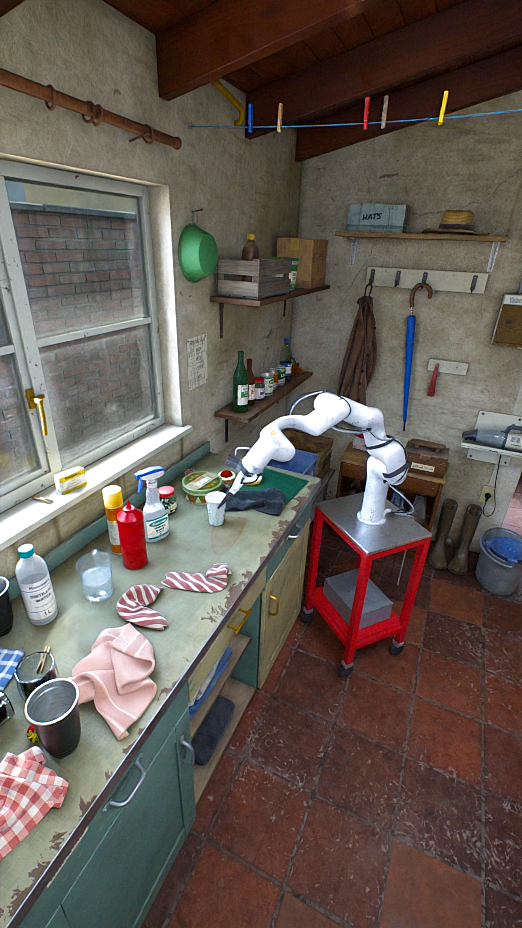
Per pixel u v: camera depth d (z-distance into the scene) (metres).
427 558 2.901
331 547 2.973
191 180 1.602
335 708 1.946
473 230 2.109
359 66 1.607
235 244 1.987
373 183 2.352
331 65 1.640
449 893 1.402
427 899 1.387
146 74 1.303
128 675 1.010
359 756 1.766
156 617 1.193
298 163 2.406
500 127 2.051
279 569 1.746
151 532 1.489
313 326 2.807
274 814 1.578
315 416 1.518
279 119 1.379
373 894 1.393
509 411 2.534
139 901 1.204
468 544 2.810
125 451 1.686
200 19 1.236
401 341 2.622
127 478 1.648
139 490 1.414
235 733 1.832
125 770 0.898
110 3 1.136
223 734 1.719
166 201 1.536
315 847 1.496
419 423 2.779
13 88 0.928
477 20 1.433
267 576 1.613
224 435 2.318
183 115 1.487
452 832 1.548
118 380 3.798
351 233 2.301
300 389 3.025
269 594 1.693
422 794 1.652
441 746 1.813
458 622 2.416
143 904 1.234
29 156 1.040
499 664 2.181
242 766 1.718
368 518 1.909
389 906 1.369
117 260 3.482
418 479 2.634
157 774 1.125
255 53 1.222
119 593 1.292
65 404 3.315
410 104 2.062
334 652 2.211
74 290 3.169
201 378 1.973
